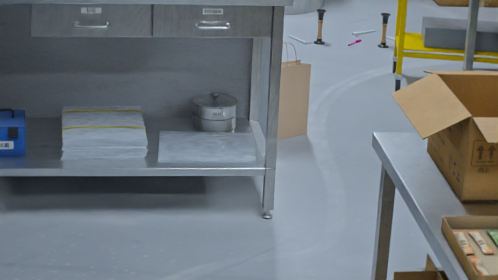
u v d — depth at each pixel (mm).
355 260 4293
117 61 4905
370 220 4617
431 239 2802
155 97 4976
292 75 5318
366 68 6415
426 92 3113
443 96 3048
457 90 3225
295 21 7219
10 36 4815
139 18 4265
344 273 4195
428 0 7870
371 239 4461
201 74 4966
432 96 3077
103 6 4235
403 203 4781
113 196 4716
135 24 4271
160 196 4738
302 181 4944
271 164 4511
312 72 6305
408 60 6589
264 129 5080
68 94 4927
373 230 4534
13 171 4404
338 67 6407
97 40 4865
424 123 2965
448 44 6028
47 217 4505
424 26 6058
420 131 2936
